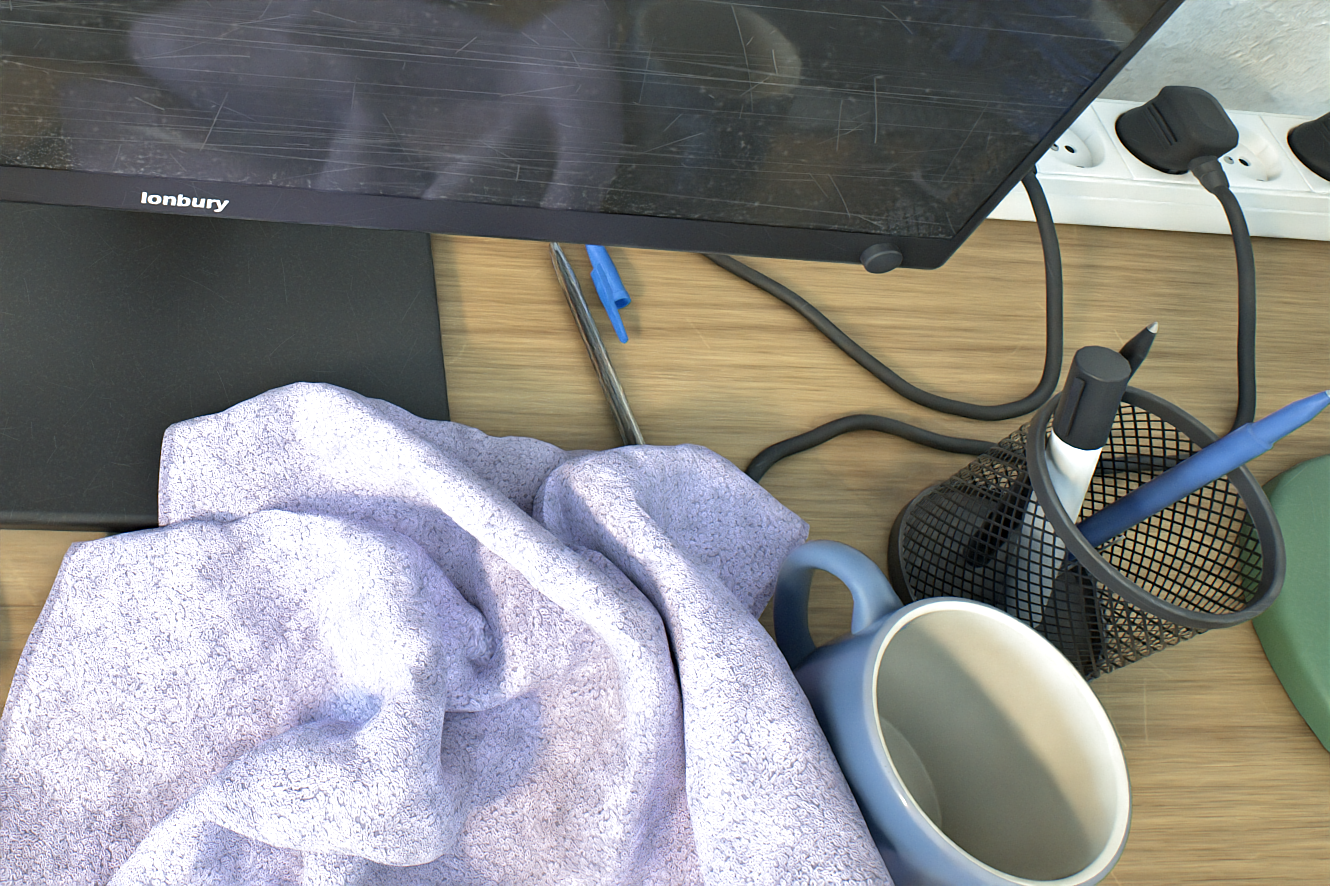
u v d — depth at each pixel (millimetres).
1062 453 393
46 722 371
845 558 376
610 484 407
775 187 381
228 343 461
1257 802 428
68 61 324
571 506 416
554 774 378
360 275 493
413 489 415
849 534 469
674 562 380
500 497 392
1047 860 349
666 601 376
